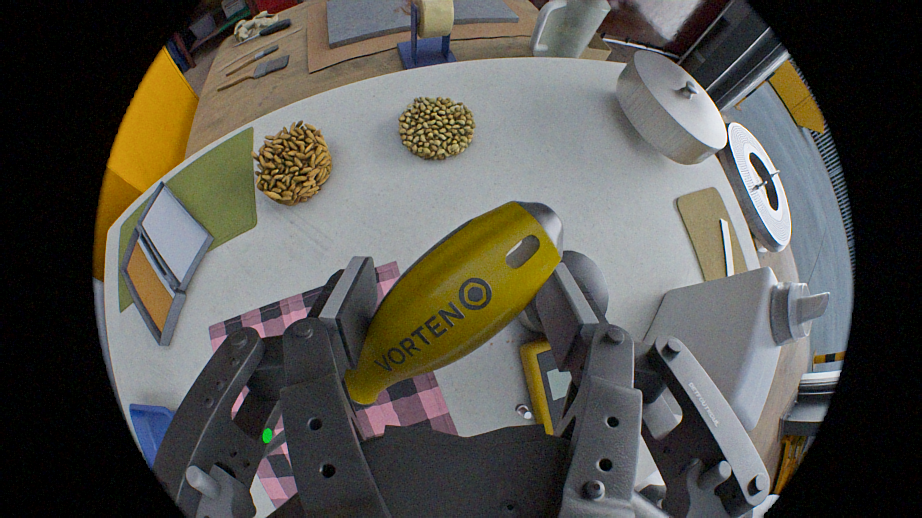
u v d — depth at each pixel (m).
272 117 0.305
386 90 0.337
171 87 0.333
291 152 0.252
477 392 0.274
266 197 0.283
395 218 0.300
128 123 0.193
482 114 0.347
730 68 1.282
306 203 0.289
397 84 0.341
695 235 0.359
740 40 0.904
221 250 0.260
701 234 0.362
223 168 0.278
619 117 0.390
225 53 0.458
